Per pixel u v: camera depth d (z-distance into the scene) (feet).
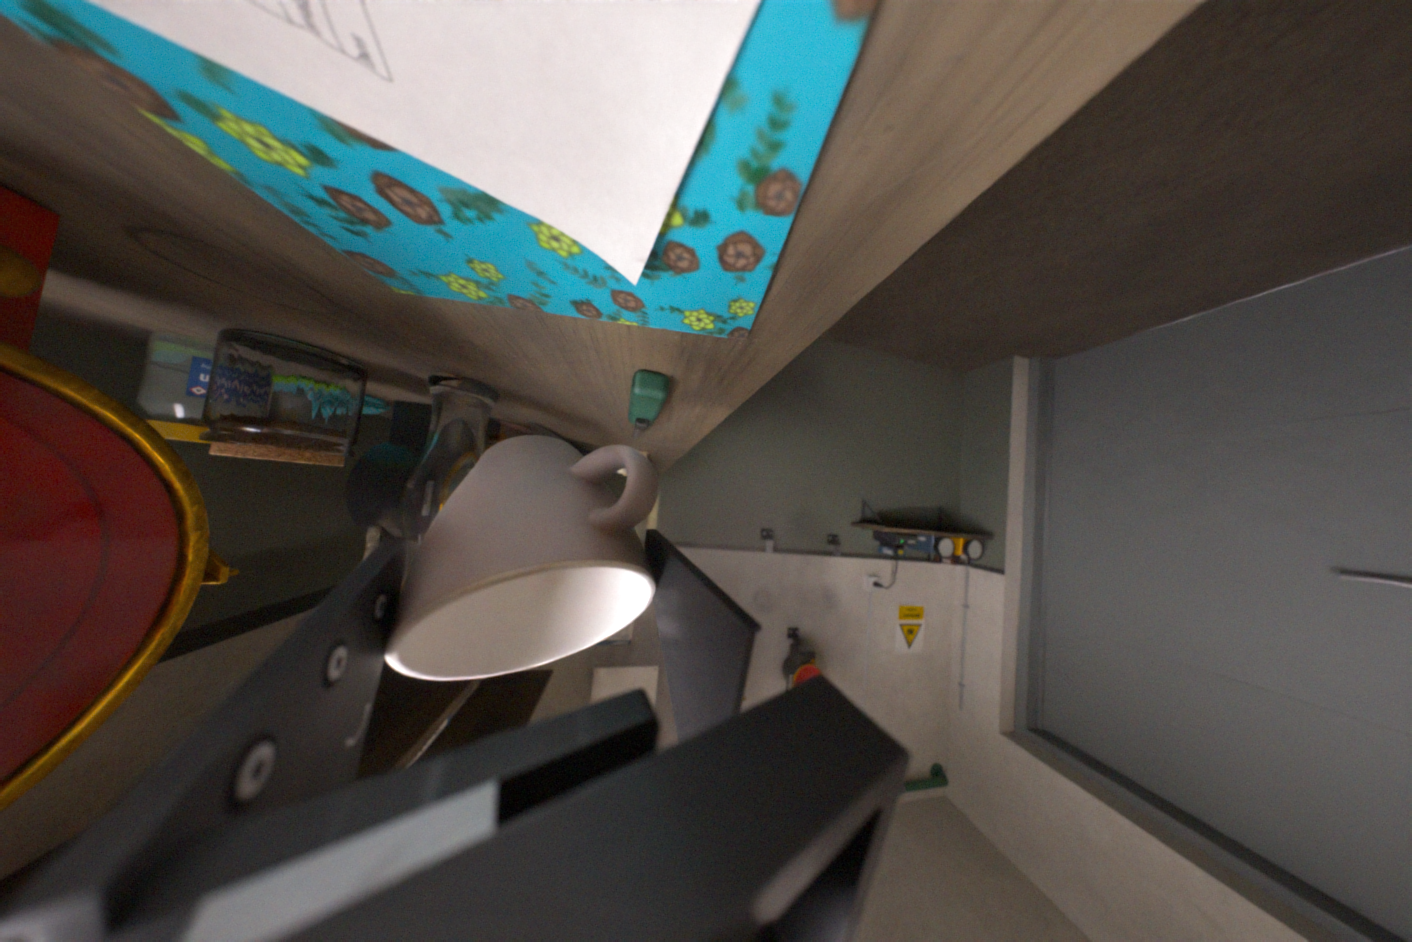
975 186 0.279
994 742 5.132
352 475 1.260
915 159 0.263
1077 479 4.970
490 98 0.239
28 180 0.377
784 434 5.273
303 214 0.374
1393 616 2.822
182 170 0.343
